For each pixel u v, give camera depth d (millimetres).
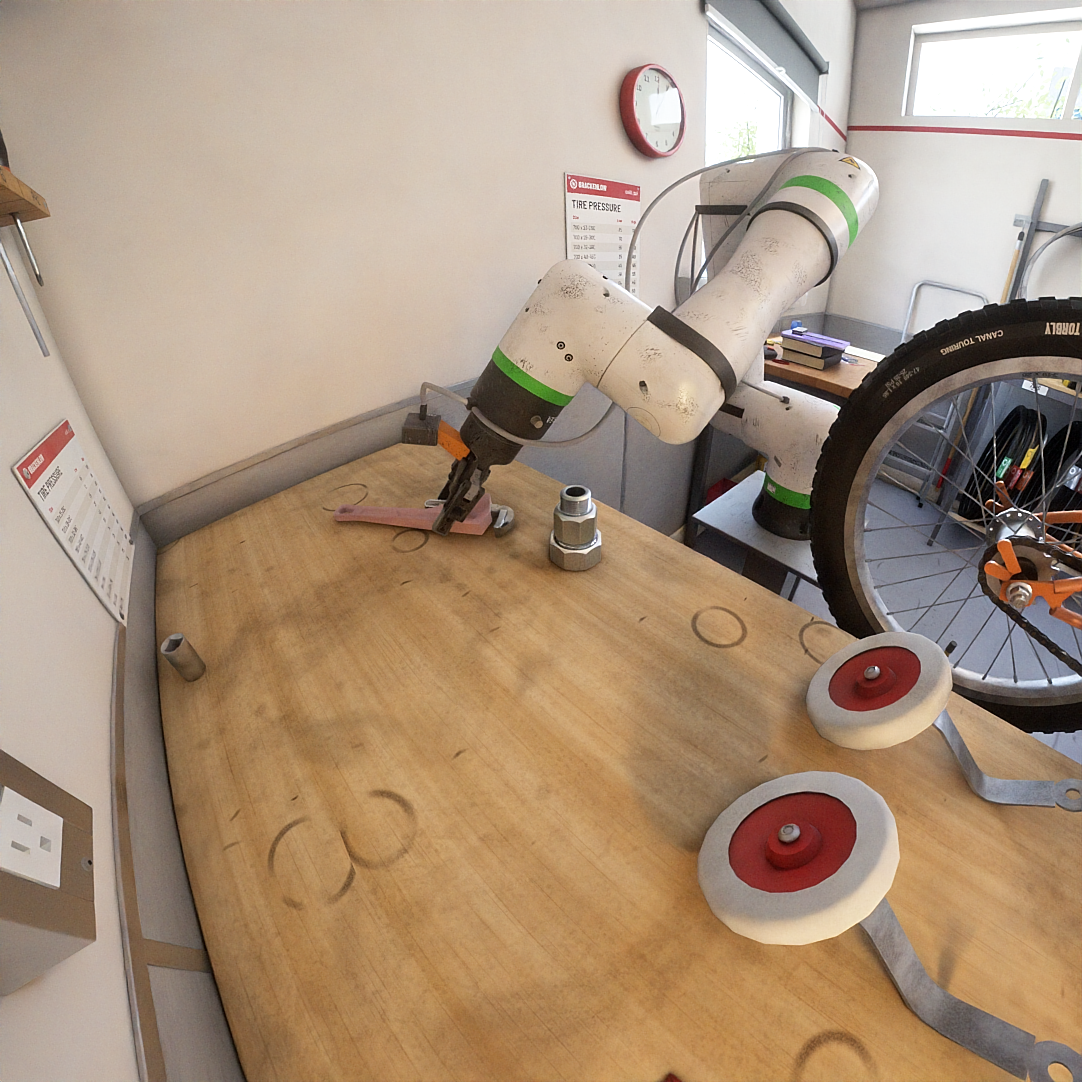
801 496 725
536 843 261
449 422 907
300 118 447
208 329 511
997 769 249
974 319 242
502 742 330
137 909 148
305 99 435
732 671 377
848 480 389
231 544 561
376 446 811
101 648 274
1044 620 1378
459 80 560
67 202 305
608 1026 162
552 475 1203
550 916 219
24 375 270
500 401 450
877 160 1644
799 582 1593
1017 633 1349
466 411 925
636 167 917
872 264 1967
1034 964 137
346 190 553
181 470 562
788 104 1359
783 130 1431
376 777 299
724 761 305
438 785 297
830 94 1402
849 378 1227
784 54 1043
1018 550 257
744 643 402
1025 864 185
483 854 254
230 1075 120
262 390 613
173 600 458
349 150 520
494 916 218
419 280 720
